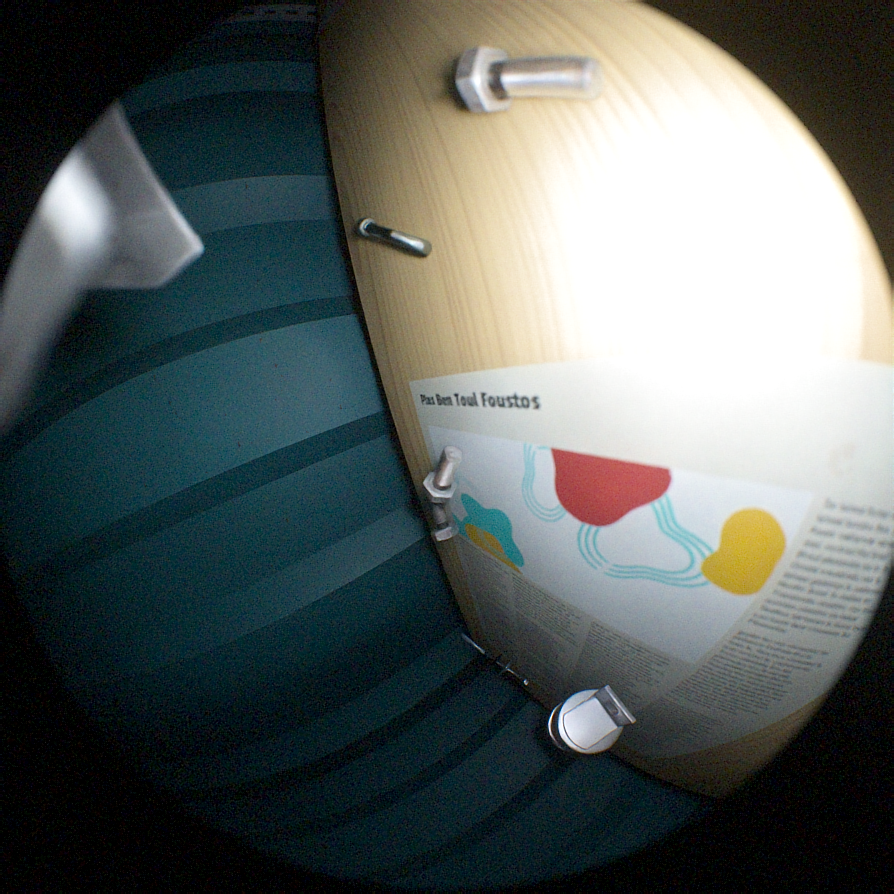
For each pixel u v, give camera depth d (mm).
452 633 391
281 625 178
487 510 109
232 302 162
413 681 301
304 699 212
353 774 158
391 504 292
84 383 70
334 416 208
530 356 62
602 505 58
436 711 292
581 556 69
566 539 73
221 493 164
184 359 123
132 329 102
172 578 132
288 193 151
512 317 62
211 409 142
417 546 279
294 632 187
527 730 212
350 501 258
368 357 221
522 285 55
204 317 148
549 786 114
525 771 143
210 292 146
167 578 128
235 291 161
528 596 106
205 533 161
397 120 54
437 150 52
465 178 51
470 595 185
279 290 187
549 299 51
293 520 219
